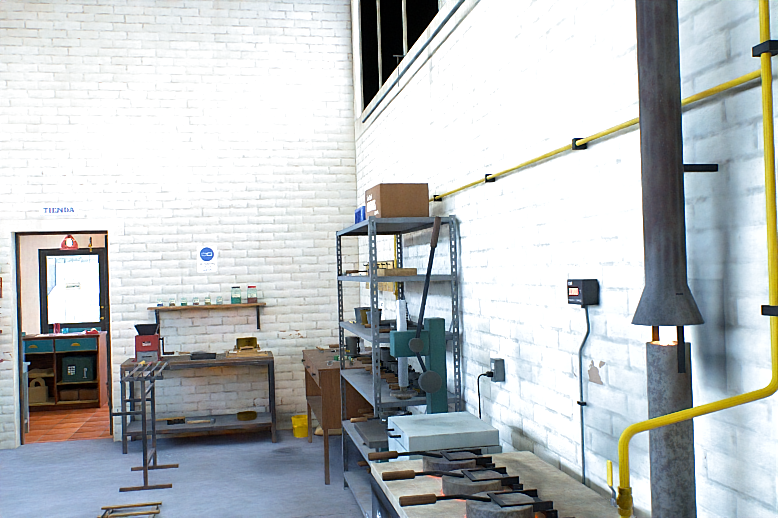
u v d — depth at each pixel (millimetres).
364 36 7705
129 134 7610
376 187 4579
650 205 1938
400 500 2238
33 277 11631
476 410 4134
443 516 2333
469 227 4163
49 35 7481
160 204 7655
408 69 5476
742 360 1923
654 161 1928
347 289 7994
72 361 9467
